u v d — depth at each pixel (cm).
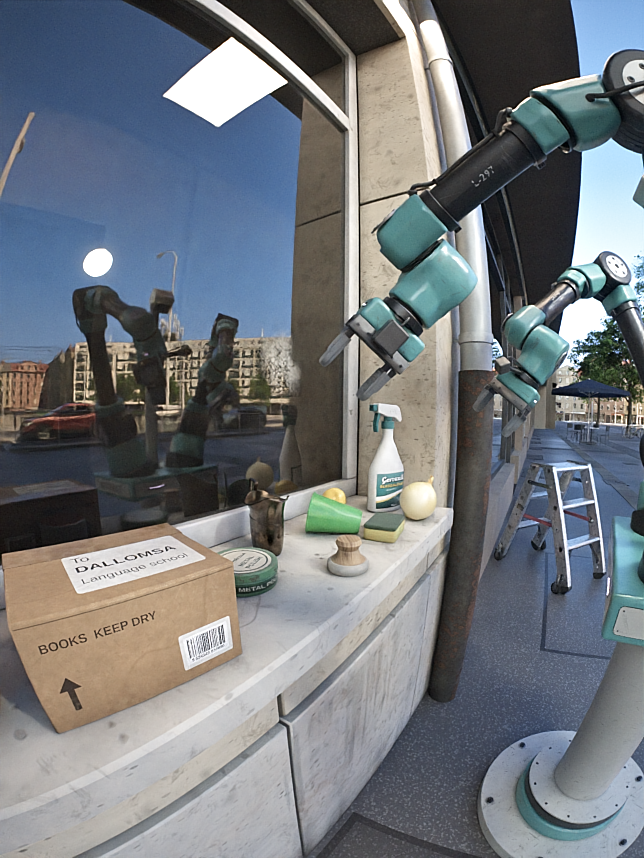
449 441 102.4
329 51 85.9
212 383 181.9
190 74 46.3
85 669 18.3
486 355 94.3
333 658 51.3
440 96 87.9
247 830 30.8
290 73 62.8
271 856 34.8
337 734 52.0
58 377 107.8
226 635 29.2
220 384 178.0
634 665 42.3
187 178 184.5
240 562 46.2
